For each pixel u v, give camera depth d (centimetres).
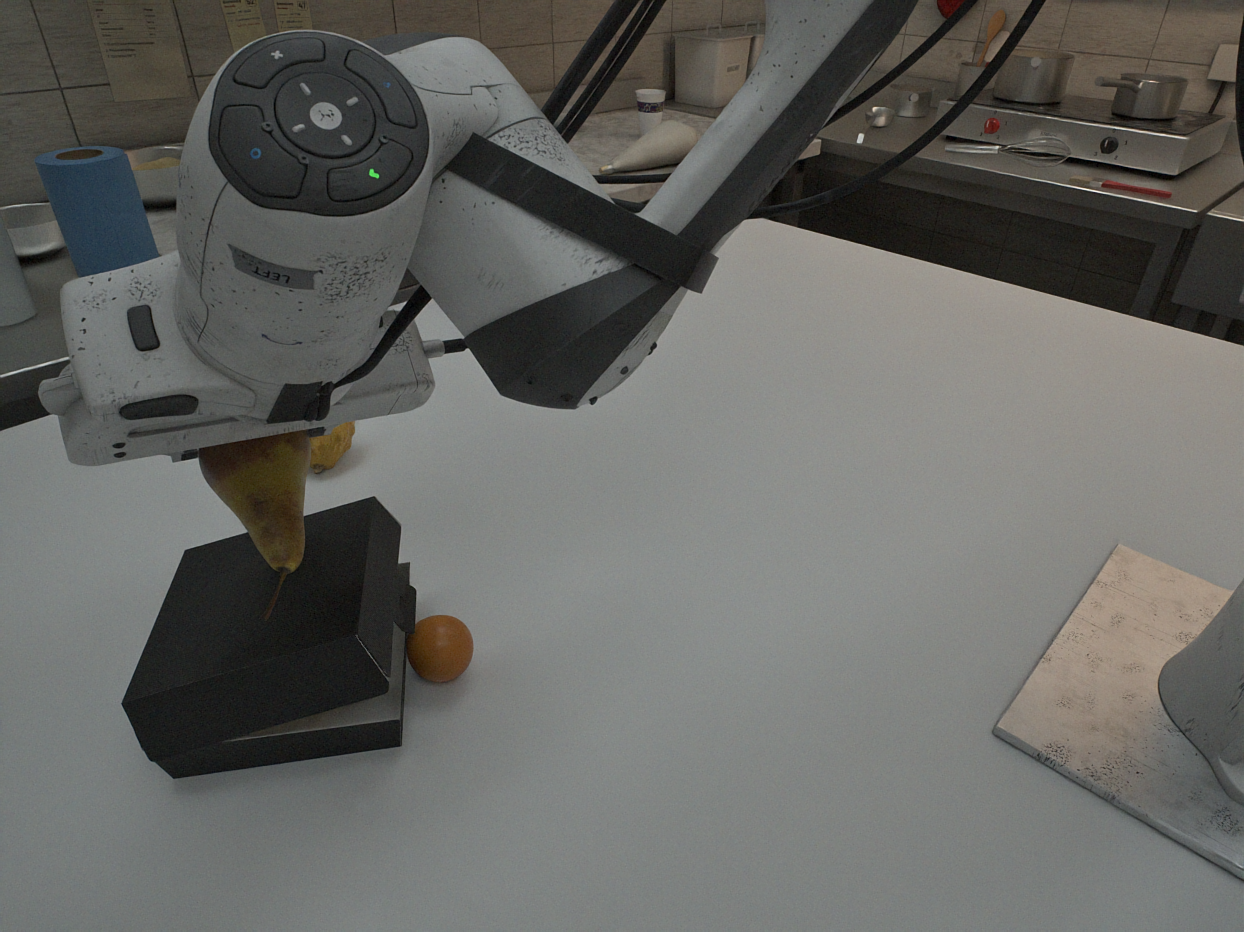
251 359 34.6
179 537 76.1
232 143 25.9
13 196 156.8
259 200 26.2
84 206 111.2
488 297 34.6
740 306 125.2
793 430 94.3
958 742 58.2
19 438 90.2
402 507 80.6
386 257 29.7
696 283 35.4
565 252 34.0
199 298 32.9
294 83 26.6
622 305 34.1
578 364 34.9
